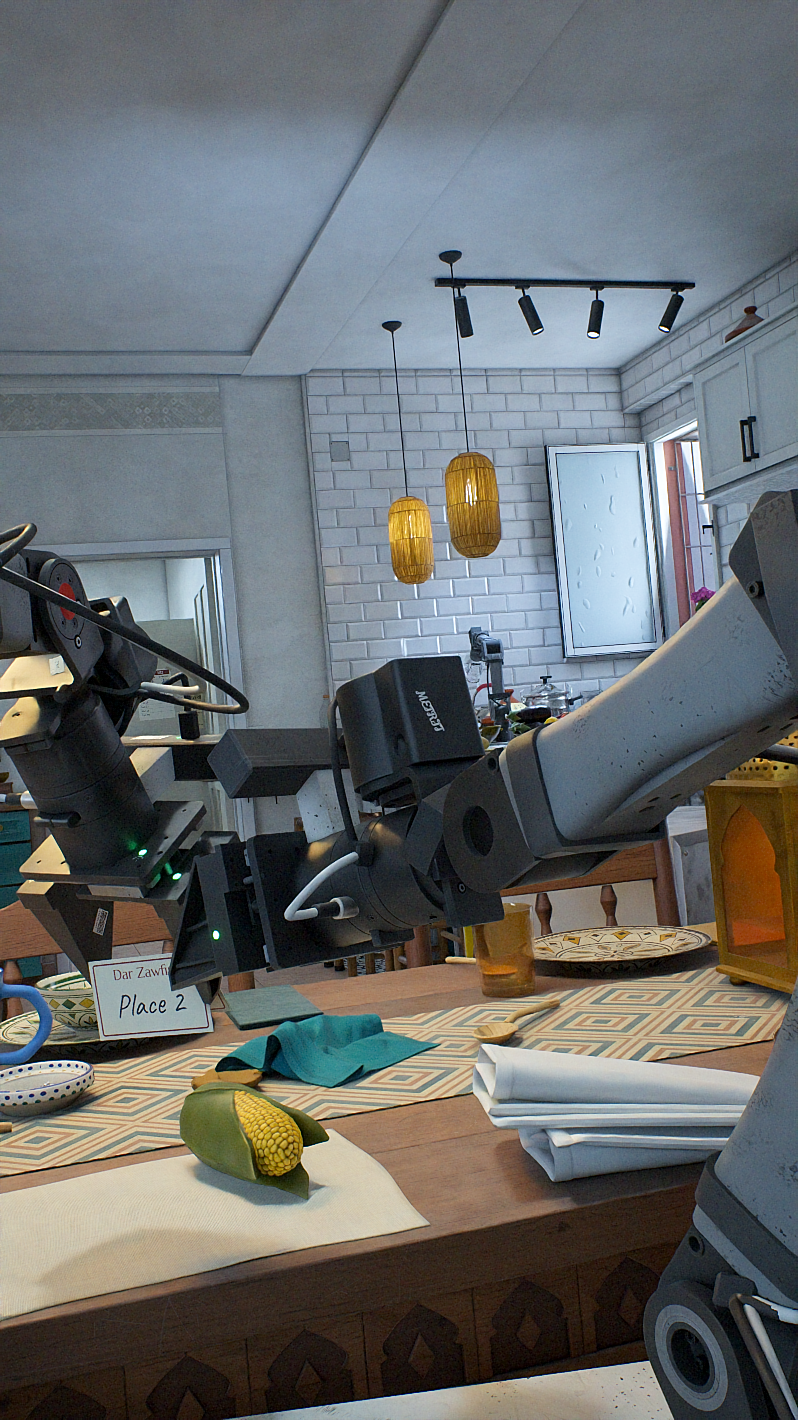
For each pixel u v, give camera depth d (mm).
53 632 693
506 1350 846
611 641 7041
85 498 6335
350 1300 759
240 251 5011
